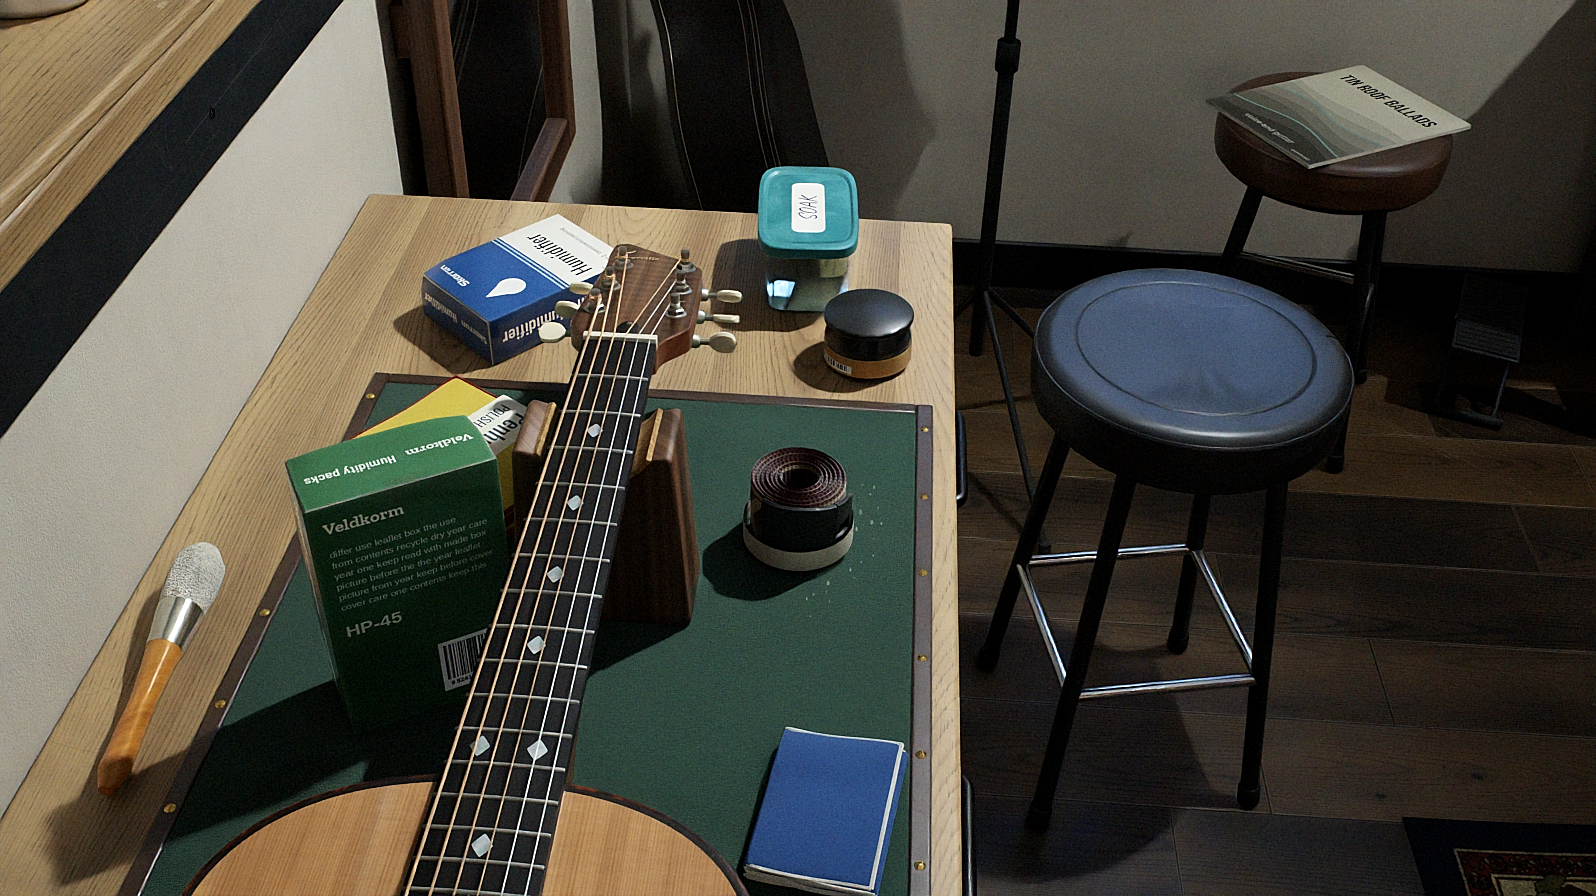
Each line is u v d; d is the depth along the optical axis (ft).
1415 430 8.273
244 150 3.501
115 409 2.969
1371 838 6.126
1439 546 7.529
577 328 3.084
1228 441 4.944
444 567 2.638
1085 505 7.730
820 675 2.903
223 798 2.647
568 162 7.171
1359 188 7.027
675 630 2.990
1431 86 8.400
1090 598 5.550
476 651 2.784
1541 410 8.439
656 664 2.918
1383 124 7.292
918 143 8.849
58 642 2.803
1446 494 7.848
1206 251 9.130
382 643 2.669
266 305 3.687
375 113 4.395
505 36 5.391
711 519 3.252
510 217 4.263
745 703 2.844
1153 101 8.582
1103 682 6.776
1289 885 5.943
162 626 2.877
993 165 7.055
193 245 3.268
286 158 3.754
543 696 2.299
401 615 2.652
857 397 3.626
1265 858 6.043
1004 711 6.632
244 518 3.247
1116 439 5.053
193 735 2.774
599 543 2.556
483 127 5.171
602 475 2.686
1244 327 5.458
